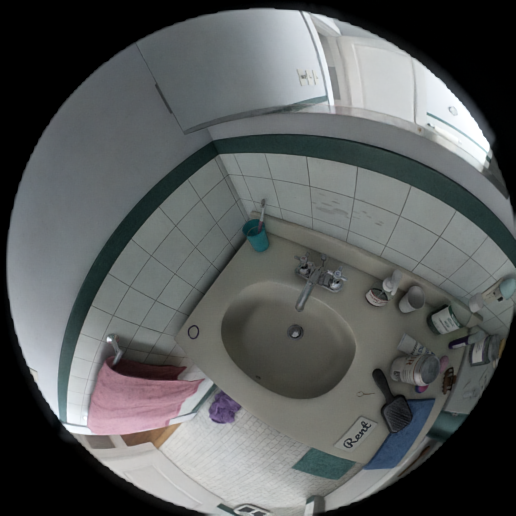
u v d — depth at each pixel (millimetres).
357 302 426
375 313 393
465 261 172
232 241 649
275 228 580
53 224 137
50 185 97
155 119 234
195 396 892
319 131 233
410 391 236
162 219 383
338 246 448
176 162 346
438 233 205
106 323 314
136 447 552
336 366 435
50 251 143
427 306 337
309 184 356
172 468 534
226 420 895
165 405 497
